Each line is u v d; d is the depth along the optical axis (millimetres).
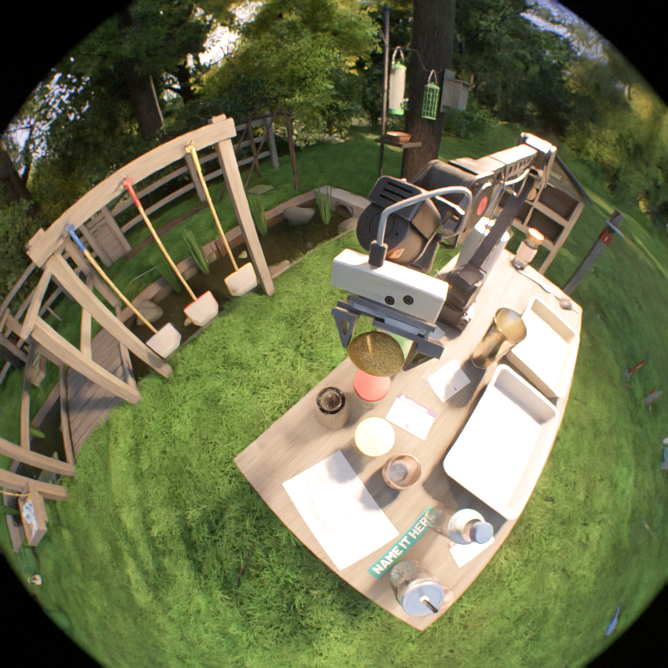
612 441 954
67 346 684
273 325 1567
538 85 4865
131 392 1188
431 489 434
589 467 918
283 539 891
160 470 1038
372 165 3305
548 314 637
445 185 203
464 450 470
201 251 2087
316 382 1333
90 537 638
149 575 636
